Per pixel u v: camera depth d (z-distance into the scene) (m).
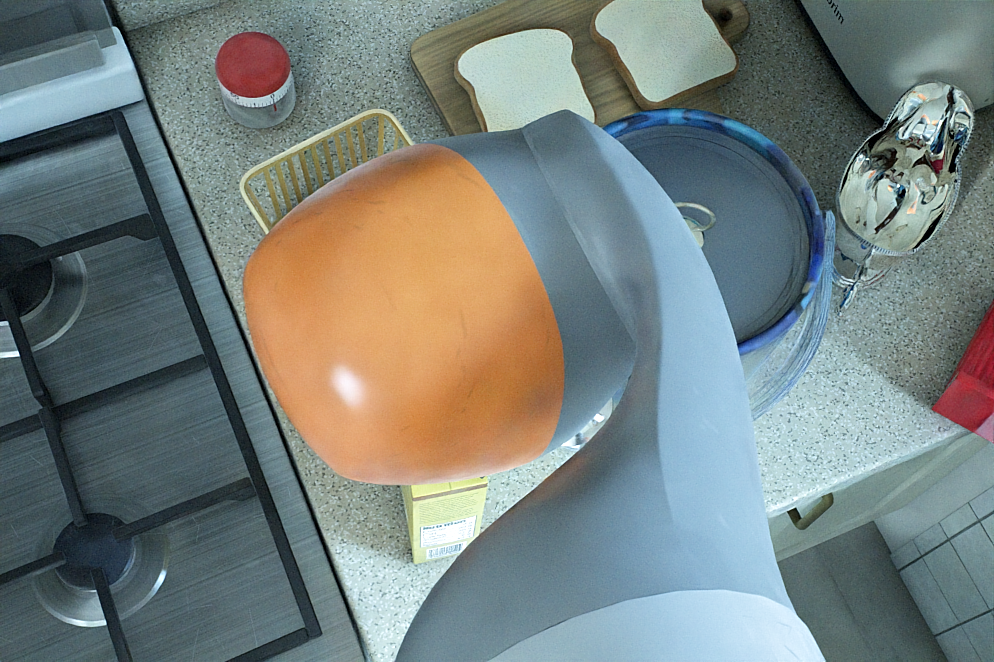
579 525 0.368
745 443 0.423
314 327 0.440
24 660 0.973
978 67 1.085
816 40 1.204
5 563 0.998
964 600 1.789
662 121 0.930
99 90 1.114
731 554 0.378
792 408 1.069
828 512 1.562
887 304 1.109
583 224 0.462
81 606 0.986
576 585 0.355
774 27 1.207
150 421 1.045
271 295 0.450
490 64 1.137
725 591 0.362
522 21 1.171
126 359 1.063
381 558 1.001
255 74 1.081
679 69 1.147
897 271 1.121
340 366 0.438
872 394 1.078
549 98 1.128
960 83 1.100
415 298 0.440
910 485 1.661
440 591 0.379
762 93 1.180
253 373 1.065
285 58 1.094
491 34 1.164
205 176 1.113
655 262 0.441
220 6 1.177
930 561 1.839
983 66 1.087
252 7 1.179
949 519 1.743
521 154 0.477
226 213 1.102
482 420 0.454
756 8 1.213
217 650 0.983
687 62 1.150
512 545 0.370
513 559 0.366
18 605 0.987
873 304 1.108
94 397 1.038
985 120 1.183
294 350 0.444
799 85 1.185
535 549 0.366
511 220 0.458
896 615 1.928
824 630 1.913
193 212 1.206
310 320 0.440
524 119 1.118
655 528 0.370
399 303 0.439
